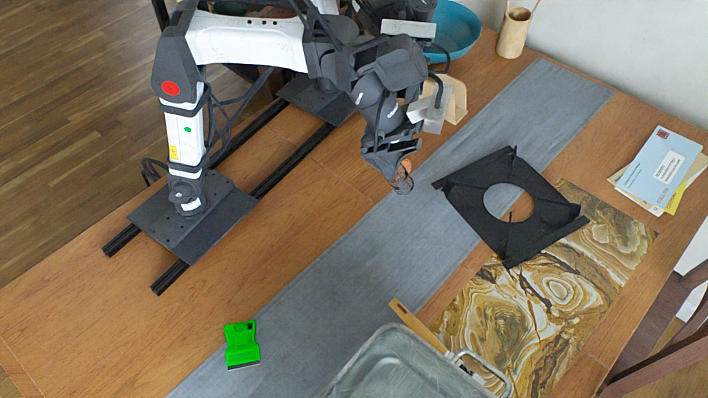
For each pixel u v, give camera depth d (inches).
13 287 41.29
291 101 52.16
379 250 42.98
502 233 43.79
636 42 53.46
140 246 43.45
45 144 90.96
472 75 55.82
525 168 47.84
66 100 97.55
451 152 49.29
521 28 54.31
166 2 116.15
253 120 50.94
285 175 47.70
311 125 51.60
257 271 41.96
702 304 44.70
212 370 37.20
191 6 29.70
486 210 45.04
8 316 39.83
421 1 36.59
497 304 40.05
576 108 52.66
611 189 46.58
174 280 41.32
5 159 88.98
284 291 40.84
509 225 42.43
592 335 38.55
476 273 41.65
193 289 41.06
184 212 42.74
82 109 96.08
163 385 36.65
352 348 38.08
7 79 101.21
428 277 41.47
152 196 45.22
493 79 55.42
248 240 43.71
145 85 99.85
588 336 38.48
